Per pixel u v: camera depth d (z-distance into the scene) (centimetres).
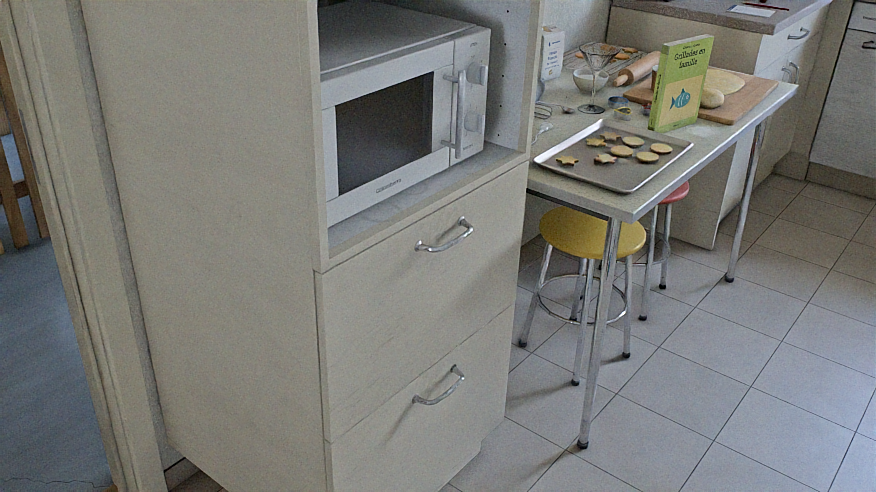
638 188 179.1
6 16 131.1
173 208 141.3
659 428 217.9
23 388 224.6
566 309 267.8
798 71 304.1
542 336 253.9
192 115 125.6
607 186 176.3
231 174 125.0
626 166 189.5
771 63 284.9
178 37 119.8
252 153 119.1
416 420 160.1
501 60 153.7
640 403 226.8
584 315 223.3
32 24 129.2
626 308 233.1
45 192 148.7
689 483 200.5
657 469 204.4
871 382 238.3
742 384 235.7
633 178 183.5
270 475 157.9
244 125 117.6
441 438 172.2
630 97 230.9
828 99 340.0
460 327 161.7
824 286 285.7
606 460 206.7
